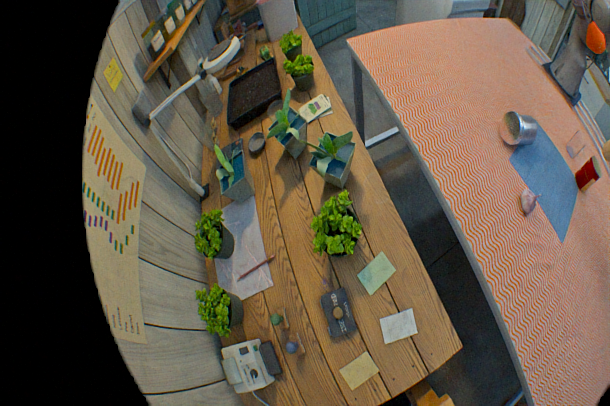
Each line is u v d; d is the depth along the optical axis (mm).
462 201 476
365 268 504
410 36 793
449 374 918
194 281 404
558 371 240
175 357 190
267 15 858
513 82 697
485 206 469
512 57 794
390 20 2564
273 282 481
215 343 368
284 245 527
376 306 466
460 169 514
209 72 426
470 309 1095
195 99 692
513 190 486
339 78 1974
